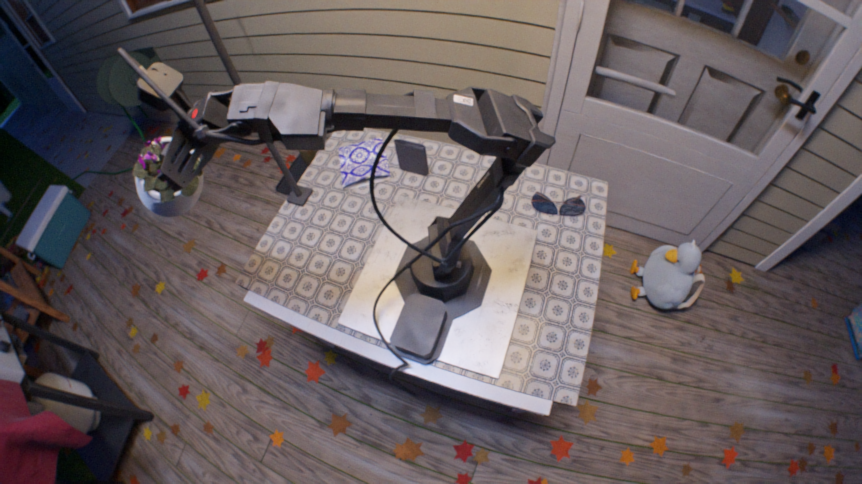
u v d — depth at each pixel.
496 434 1.164
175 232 1.770
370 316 0.717
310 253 0.821
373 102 0.362
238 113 0.315
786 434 0.935
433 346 0.636
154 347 1.378
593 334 1.343
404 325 0.649
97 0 1.328
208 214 1.824
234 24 1.344
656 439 1.068
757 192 1.035
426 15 1.087
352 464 1.120
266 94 0.323
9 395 0.475
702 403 1.112
